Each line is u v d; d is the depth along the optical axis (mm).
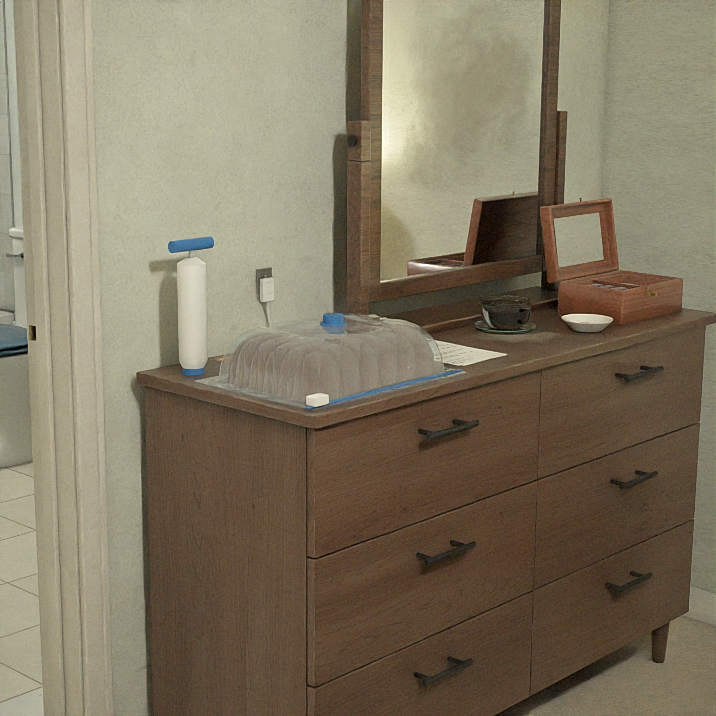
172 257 2704
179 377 2601
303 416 2354
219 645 2629
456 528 2697
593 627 3111
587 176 3660
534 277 3559
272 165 2856
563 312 3211
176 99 2654
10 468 4973
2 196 5562
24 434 4999
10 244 5575
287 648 2501
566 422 2913
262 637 2542
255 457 2481
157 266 2681
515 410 2778
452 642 2743
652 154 3595
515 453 2799
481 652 2818
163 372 2639
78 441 2593
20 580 3944
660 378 3157
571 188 3616
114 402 2656
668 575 3319
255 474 2488
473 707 2827
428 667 2699
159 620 2743
